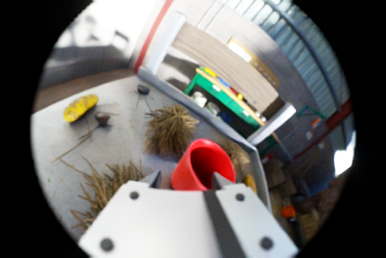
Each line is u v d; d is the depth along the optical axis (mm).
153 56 376
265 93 394
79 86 958
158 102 371
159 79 406
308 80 1448
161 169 217
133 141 220
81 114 155
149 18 1311
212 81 1251
